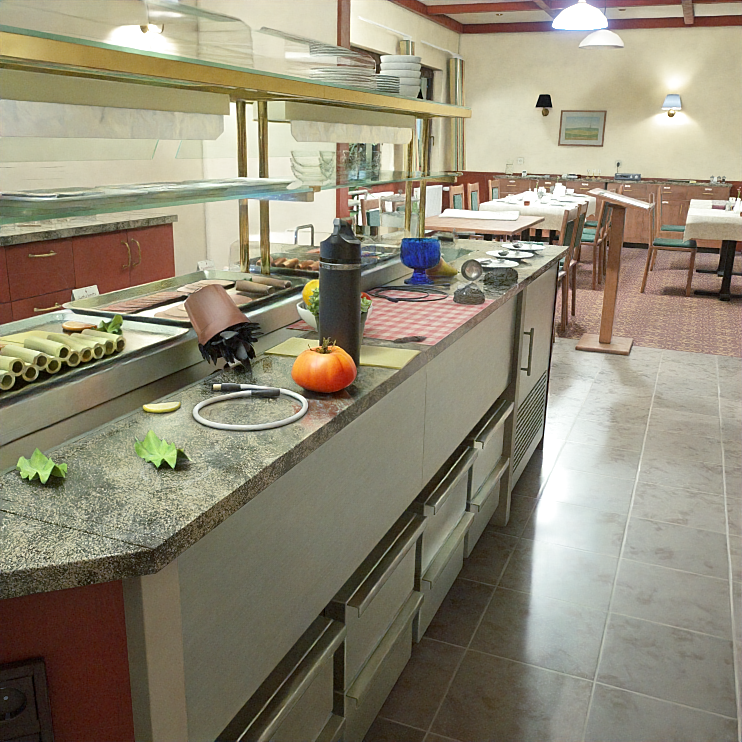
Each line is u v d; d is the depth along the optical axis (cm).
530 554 255.8
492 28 1068.6
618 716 184.0
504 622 219.1
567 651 207.2
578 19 648.8
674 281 787.0
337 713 148.6
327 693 138.0
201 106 165.8
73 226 367.6
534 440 322.0
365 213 561.5
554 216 713.3
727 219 659.8
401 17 888.3
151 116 151.0
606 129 1052.7
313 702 132.4
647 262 710.3
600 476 317.6
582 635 214.1
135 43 488.0
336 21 506.1
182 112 159.8
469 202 808.7
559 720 182.2
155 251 425.5
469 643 209.6
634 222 1023.8
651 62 1011.7
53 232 353.2
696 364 485.8
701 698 190.6
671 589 237.4
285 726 122.8
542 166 1096.6
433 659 202.7
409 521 172.1
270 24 523.7
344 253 129.9
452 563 214.1
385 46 856.1
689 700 189.8
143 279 419.1
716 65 984.8
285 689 118.9
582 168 1077.1
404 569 172.3
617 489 305.9
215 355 136.7
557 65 1055.6
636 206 471.2
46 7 420.3
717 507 292.5
